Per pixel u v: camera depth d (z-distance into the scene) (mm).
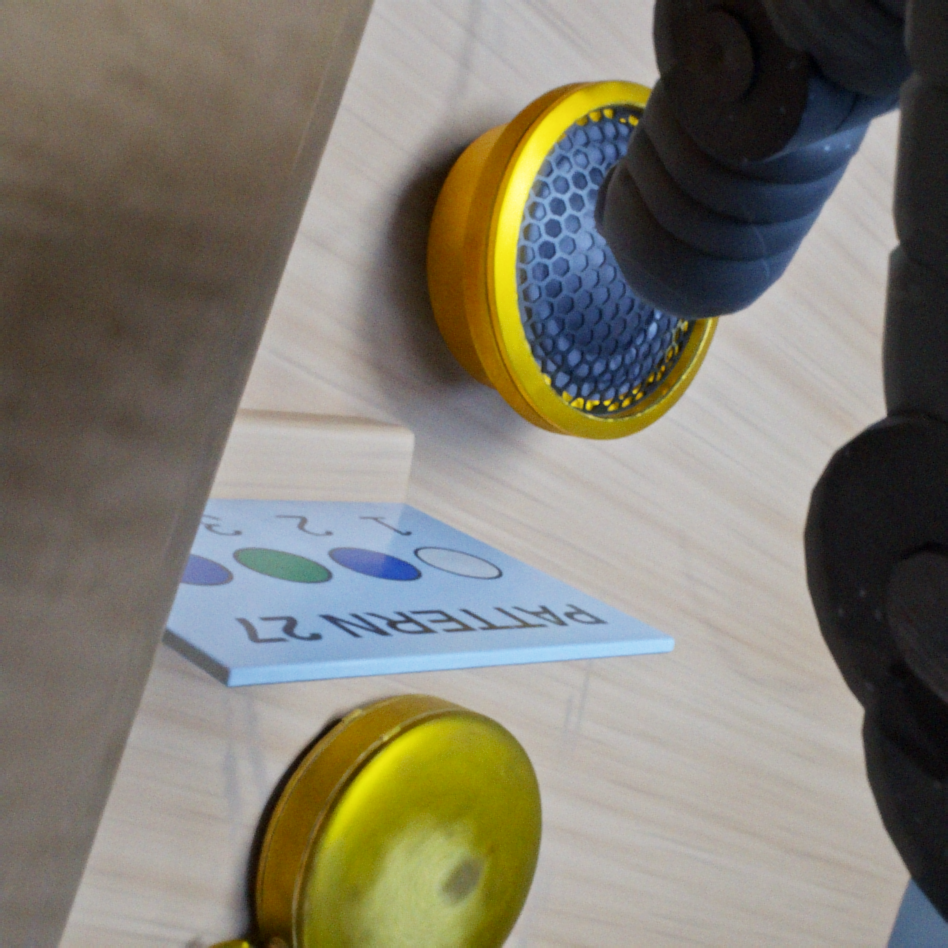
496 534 263
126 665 83
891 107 124
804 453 321
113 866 221
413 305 241
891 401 67
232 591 172
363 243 232
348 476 222
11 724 79
